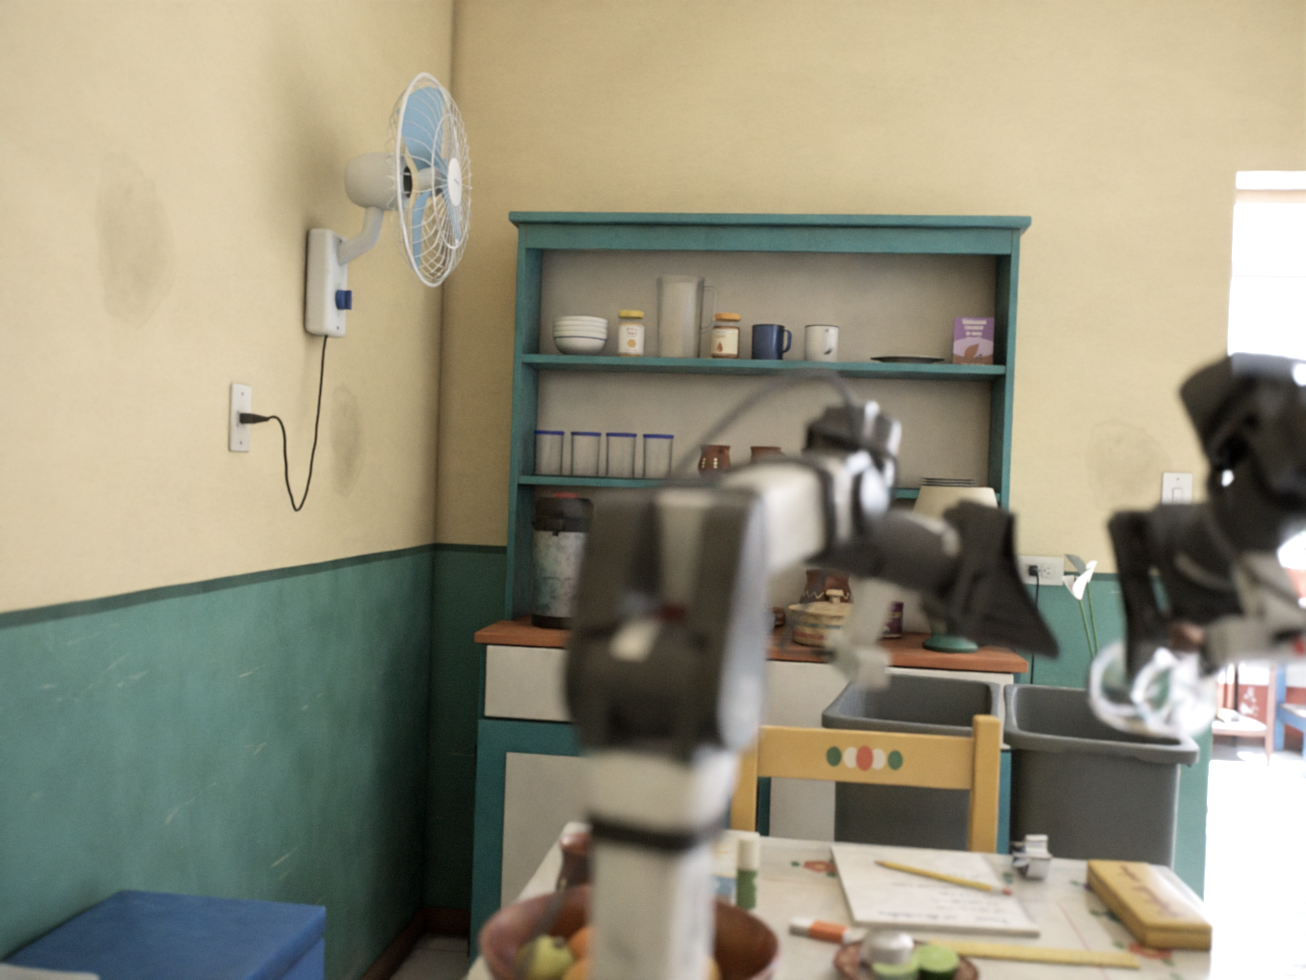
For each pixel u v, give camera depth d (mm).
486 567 3139
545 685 2655
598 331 2910
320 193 2315
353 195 2259
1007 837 2533
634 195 3078
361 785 2670
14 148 1414
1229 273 2897
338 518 2472
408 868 3034
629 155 3079
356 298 2525
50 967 1386
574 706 589
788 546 690
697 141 3056
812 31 3016
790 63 3024
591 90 3089
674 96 3062
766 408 3022
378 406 2684
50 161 1482
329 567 2434
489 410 3133
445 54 3078
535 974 989
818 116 3017
